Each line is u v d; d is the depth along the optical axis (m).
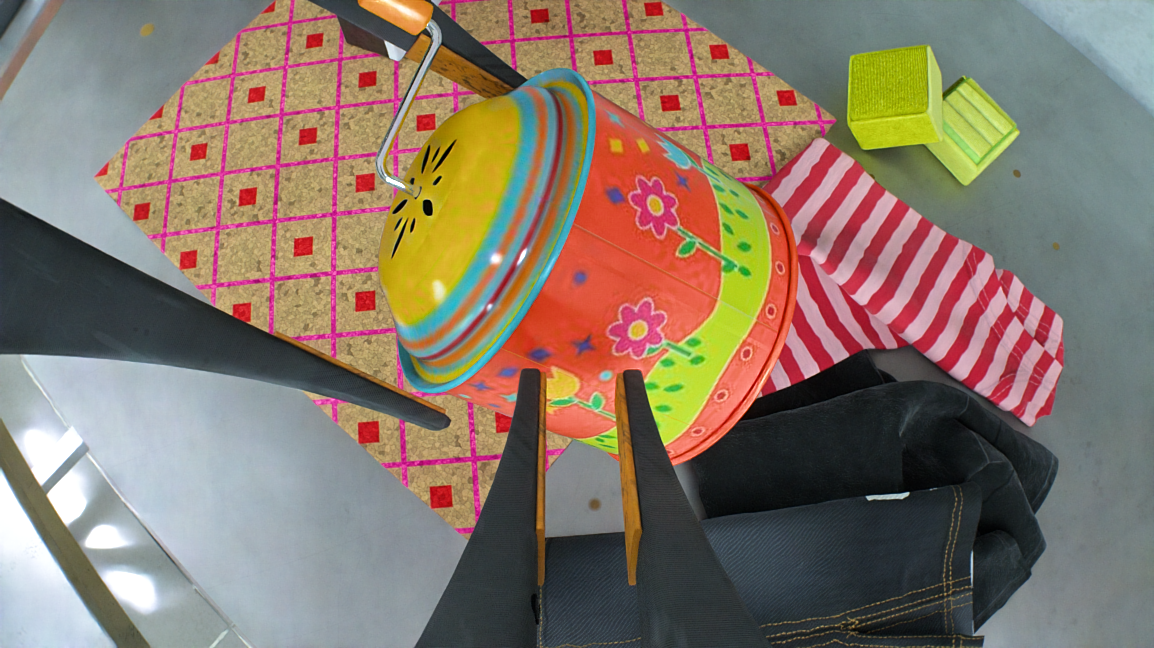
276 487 0.462
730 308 0.175
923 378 0.487
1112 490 0.465
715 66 0.545
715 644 0.102
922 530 0.417
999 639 0.438
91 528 1.263
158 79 0.546
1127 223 0.523
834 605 0.415
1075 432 0.477
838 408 0.453
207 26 0.560
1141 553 0.452
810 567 0.412
